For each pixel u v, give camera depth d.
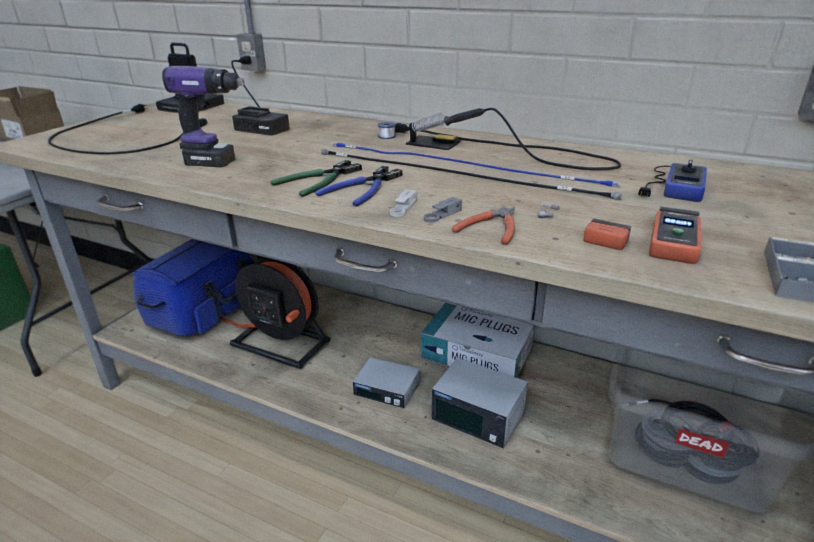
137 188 1.327
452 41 1.561
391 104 1.733
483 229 1.050
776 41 1.238
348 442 1.518
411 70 1.654
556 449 1.427
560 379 1.662
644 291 0.874
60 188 1.572
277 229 1.257
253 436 1.808
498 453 1.418
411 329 1.894
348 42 1.705
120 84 2.236
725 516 1.252
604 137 1.493
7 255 2.294
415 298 2.043
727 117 1.345
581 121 1.501
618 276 0.891
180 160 1.433
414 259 1.120
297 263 1.297
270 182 1.263
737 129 1.347
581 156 1.422
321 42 1.746
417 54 1.623
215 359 1.765
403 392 1.547
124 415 1.899
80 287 1.812
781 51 1.241
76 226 2.845
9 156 1.514
